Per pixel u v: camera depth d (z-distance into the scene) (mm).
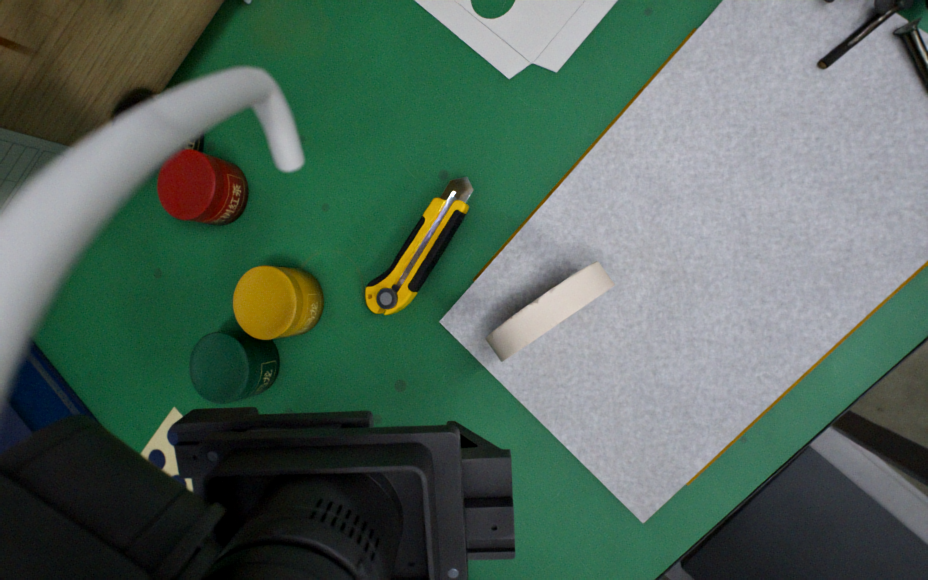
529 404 501
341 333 555
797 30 441
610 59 484
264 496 191
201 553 137
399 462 193
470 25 515
